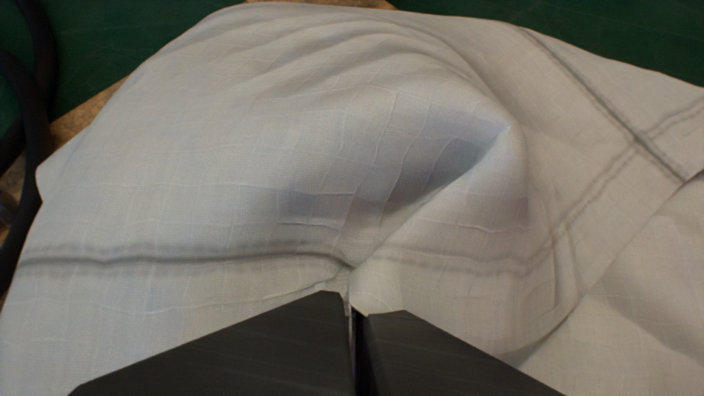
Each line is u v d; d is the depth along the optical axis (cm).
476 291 10.6
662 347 14.9
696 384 14.5
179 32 22.7
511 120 9.8
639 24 21.9
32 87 19.5
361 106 9.8
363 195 10.3
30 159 18.0
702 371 14.7
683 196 17.5
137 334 9.5
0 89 21.5
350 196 10.2
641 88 18.5
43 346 9.7
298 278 10.3
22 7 22.7
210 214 9.6
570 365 14.2
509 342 11.3
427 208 9.9
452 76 10.3
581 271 15.1
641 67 20.9
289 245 10.1
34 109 18.9
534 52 18.8
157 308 9.6
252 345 7.1
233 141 9.9
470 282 10.5
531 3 22.7
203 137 10.2
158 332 9.5
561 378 13.9
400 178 10.4
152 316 9.6
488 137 10.0
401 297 9.9
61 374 9.6
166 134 10.7
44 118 19.0
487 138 10.1
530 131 17.1
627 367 14.5
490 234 10.3
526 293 11.7
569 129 18.0
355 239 10.6
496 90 16.7
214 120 10.5
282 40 13.2
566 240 15.3
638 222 16.9
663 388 14.4
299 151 9.6
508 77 17.9
